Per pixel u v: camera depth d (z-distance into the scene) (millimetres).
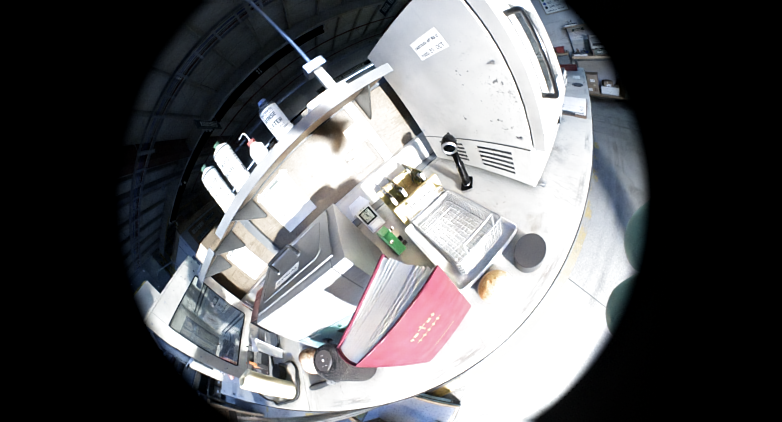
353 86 401
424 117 582
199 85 871
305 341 297
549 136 211
